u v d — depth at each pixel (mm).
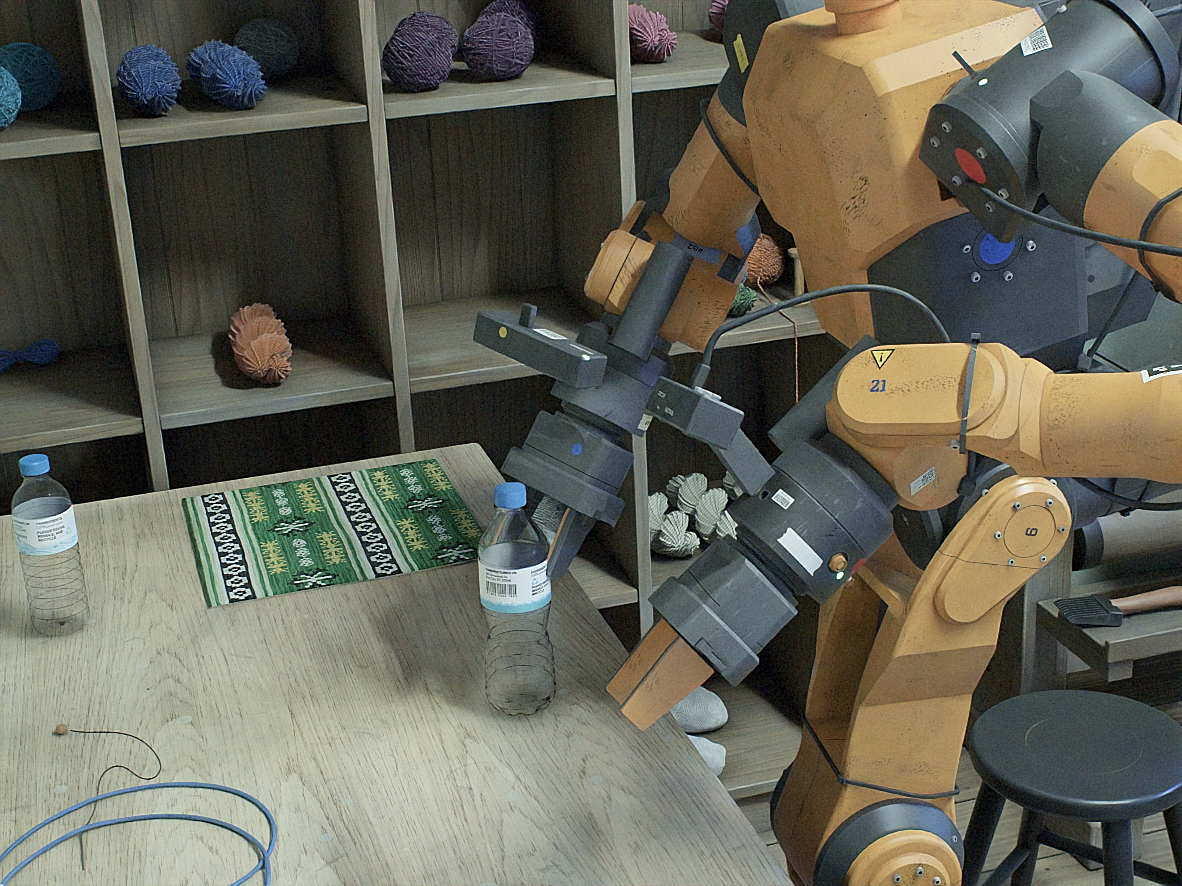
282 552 1891
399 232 2614
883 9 1382
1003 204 1140
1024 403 1103
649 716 1144
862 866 1578
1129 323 1474
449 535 1904
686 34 2604
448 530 1919
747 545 1157
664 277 1471
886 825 1593
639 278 1485
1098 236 1069
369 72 2186
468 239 2649
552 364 1424
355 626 1727
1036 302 1409
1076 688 3143
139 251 2513
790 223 1482
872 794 1603
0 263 2463
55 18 2378
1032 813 2412
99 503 2049
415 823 1403
